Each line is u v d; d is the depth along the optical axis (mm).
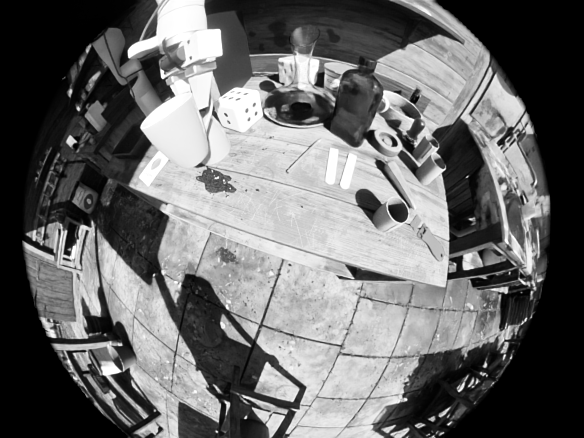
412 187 312
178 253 1089
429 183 314
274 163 338
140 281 1013
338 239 282
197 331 898
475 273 555
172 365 772
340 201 305
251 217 301
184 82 162
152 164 365
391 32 190
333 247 278
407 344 789
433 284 240
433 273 247
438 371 593
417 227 280
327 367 801
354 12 171
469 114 295
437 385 508
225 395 710
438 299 870
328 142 355
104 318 775
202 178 332
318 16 233
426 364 672
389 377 702
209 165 347
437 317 821
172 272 1041
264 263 1055
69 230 901
